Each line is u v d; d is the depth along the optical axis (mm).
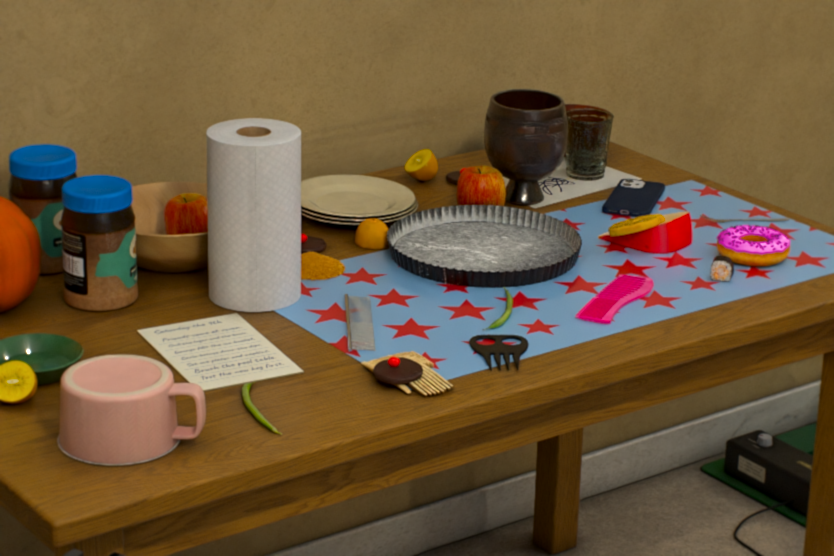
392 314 2721
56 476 2259
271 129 2703
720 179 3839
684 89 3709
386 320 2701
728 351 2813
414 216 3023
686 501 3871
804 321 2787
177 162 3114
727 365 2821
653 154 3713
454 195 3185
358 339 2633
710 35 3706
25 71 2915
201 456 2314
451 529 3683
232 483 2284
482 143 3464
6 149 2935
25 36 2898
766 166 3903
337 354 2594
